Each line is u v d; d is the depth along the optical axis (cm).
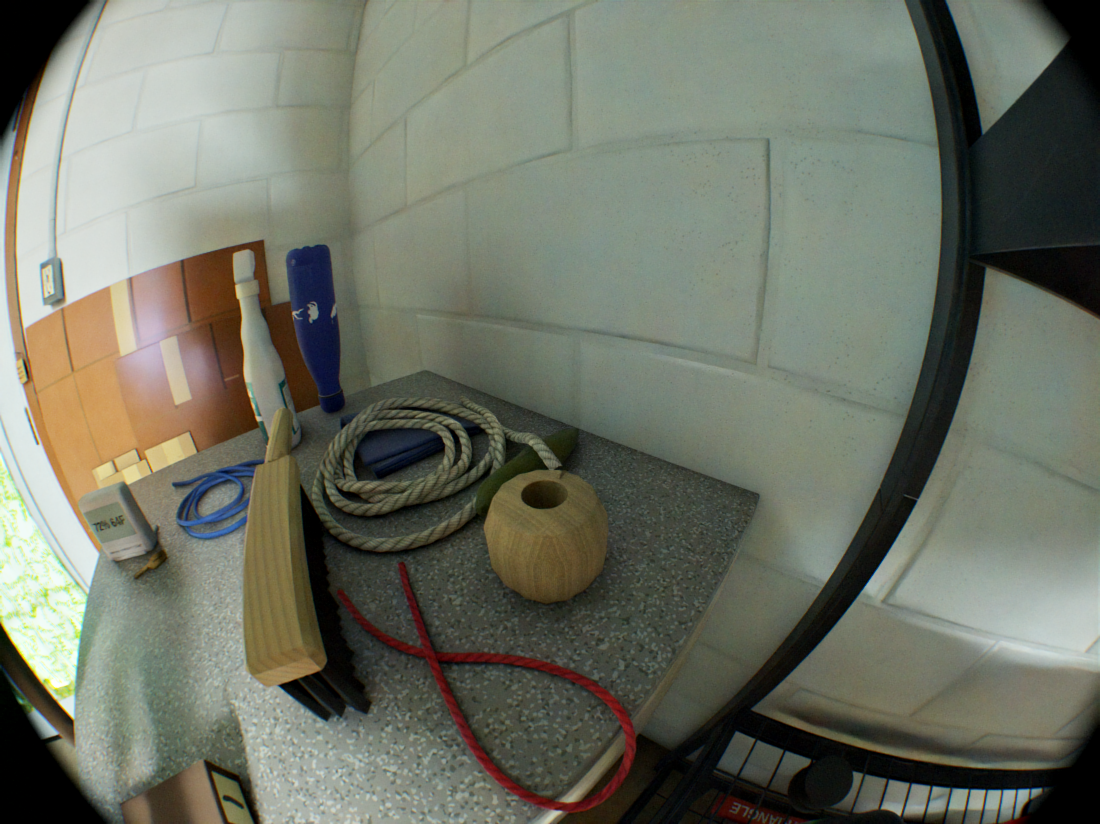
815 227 19.7
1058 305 6.5
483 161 39.0
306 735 9.4
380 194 60.6
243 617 9.6
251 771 5.7
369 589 20.1
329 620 15.5
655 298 31.0
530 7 24.9
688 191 25.3
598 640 17.7
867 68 10.9
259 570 12.4
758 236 23.0
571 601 20.5
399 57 43.2
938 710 15.0
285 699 10.9
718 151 22.2
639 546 24.9
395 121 50.0
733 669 38.0
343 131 64.8
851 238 18.2
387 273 67.2
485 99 34.9
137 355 38.4
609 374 37.5
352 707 12.0
